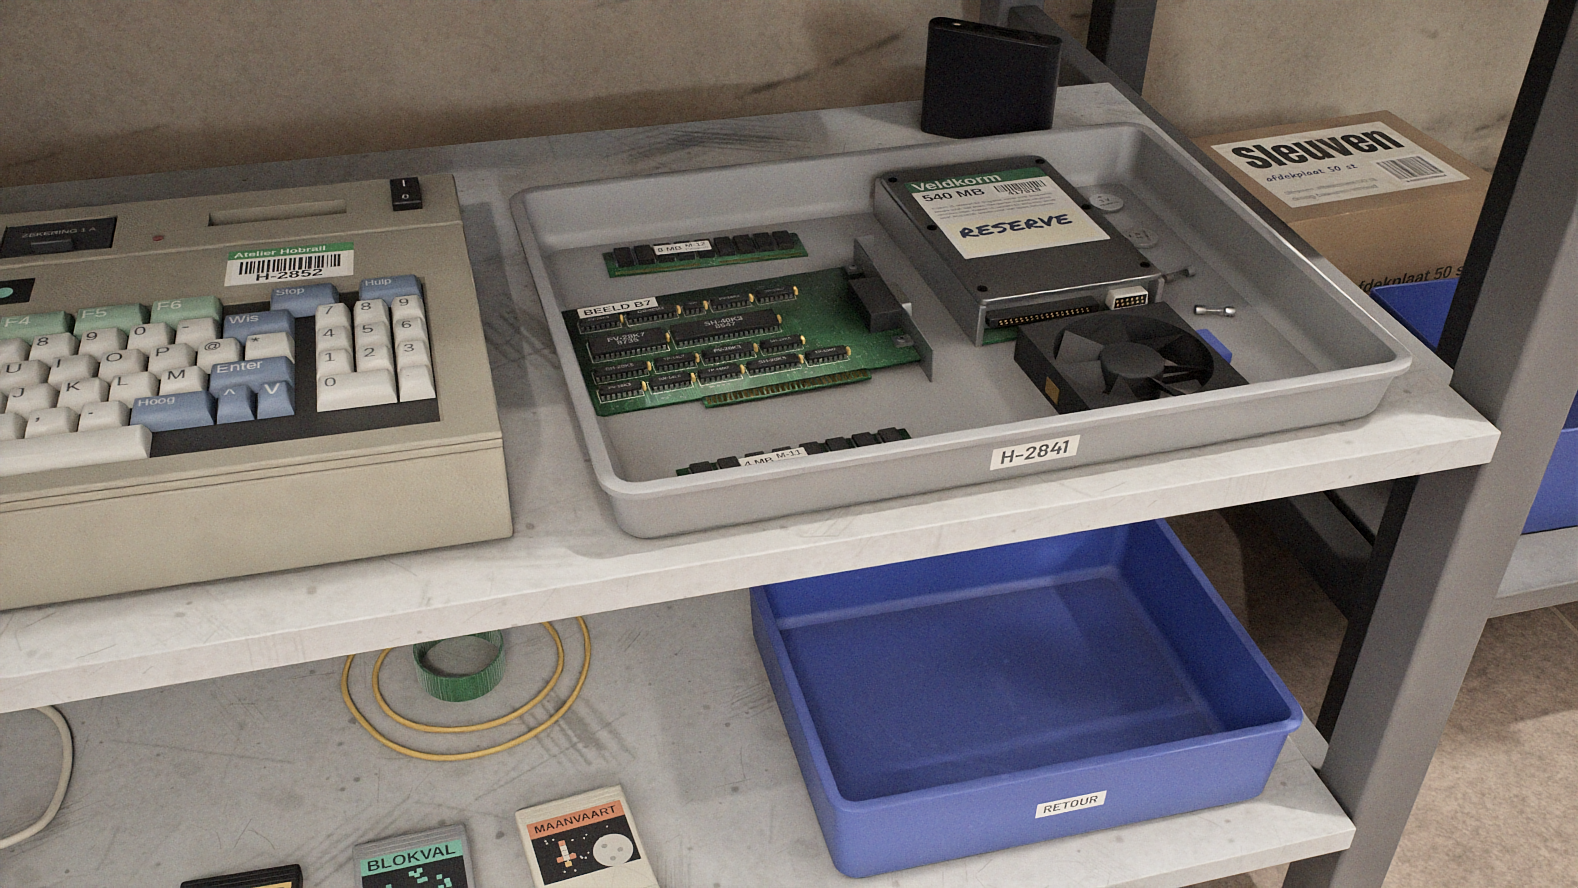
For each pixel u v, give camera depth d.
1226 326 0.773
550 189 0.813
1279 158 1.272
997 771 0.899
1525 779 1.107
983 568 1.019
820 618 1.001
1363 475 0.701
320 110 1.187
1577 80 0.637
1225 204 0.818
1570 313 0.683
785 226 0.851
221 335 0.652
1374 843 0.899
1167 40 1.357
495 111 1.226
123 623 0.586
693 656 0.978
